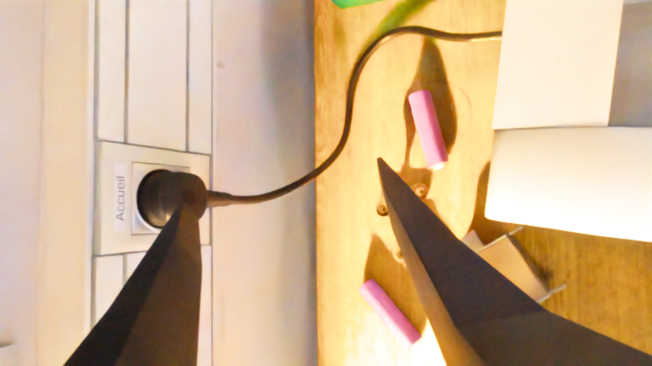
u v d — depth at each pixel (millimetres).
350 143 407
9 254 243
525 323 73
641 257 286
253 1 442
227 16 407
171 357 110
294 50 505
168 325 110
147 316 102
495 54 340
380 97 392
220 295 386
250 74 433
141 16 267
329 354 411
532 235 321
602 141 184
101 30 244
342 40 416
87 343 96
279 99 475
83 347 96
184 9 298
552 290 302
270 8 467
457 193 352
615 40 184
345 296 404
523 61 212
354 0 395
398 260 372
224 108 399
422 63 372
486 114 342
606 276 296
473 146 346
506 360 64
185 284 120
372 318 388
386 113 388
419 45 374
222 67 399
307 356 504
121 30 255
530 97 208
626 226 179
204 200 273
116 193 248
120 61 254
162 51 280
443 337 97
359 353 394
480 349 68
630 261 289
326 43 425
